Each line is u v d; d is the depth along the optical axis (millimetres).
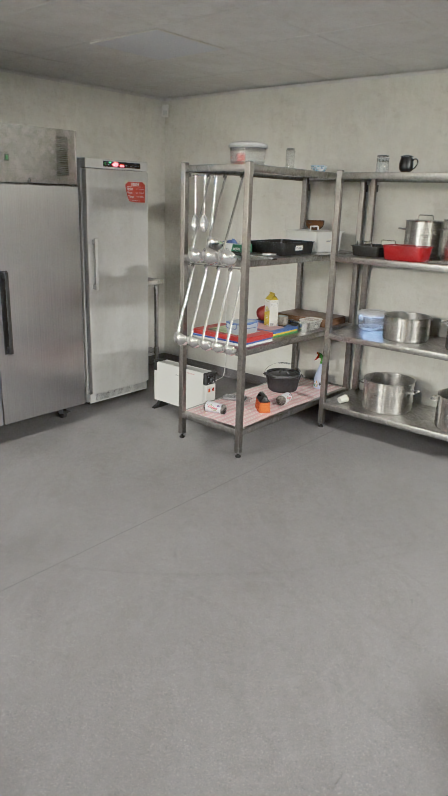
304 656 2267
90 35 3481
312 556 2919
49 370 4259
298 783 1758
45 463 3846
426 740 1912
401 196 4395
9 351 3957
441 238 4090
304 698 2071
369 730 1947
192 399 4676
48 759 1809
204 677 2152
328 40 3442
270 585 2688
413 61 3867
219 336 4015
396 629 2425
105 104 5147
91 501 3384
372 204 4478
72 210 4120
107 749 1851
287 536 3089
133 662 2212
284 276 5187
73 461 3888
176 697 2060
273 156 5009
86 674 2148
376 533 3139
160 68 4335
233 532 3112
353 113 4493
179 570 2778
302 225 4893
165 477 3705
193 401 4673
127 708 2008
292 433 4470
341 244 4783
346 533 3131
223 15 3039
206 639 2342
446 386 4476
